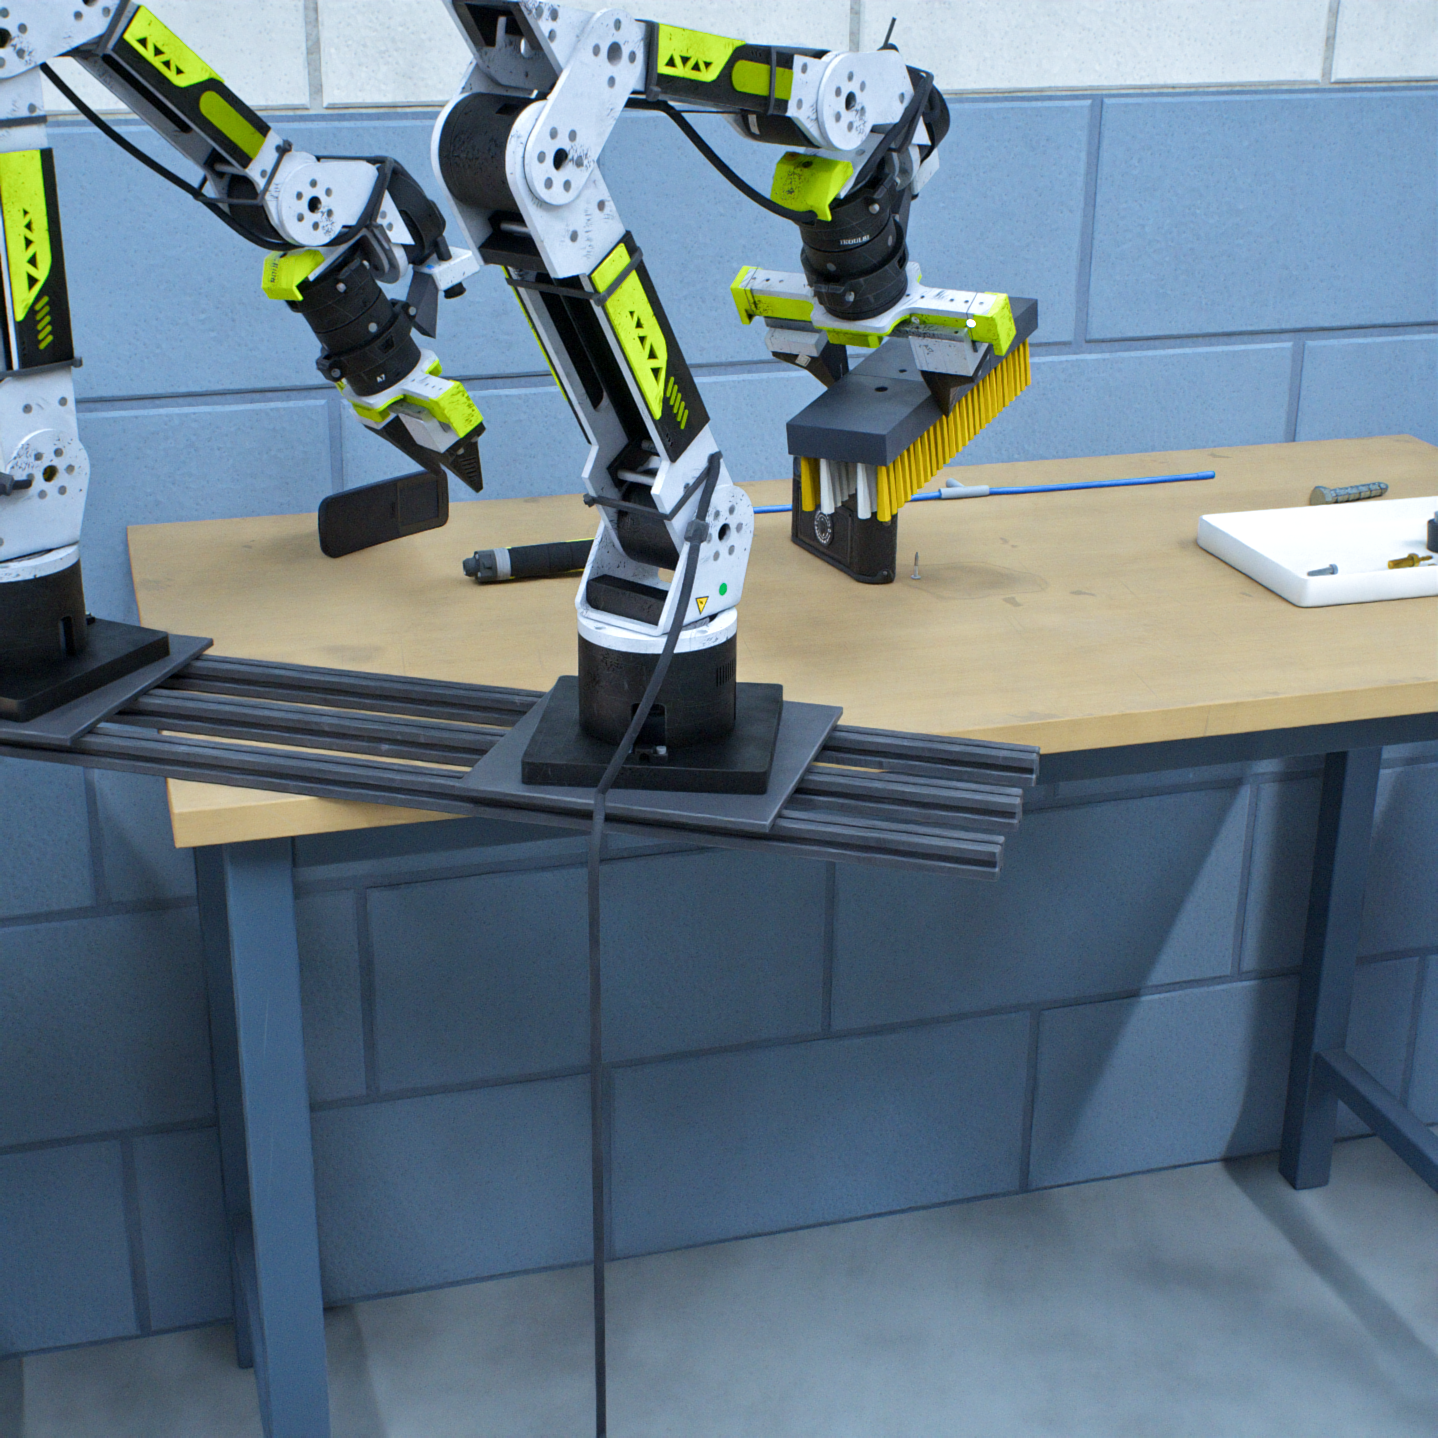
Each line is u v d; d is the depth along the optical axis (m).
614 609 1.312
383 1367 2.109
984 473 2.033
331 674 1.490
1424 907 2.395
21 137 1.347
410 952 2.077
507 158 1.111
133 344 1.814
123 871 1.972
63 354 1.401
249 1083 1.440
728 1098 2.233
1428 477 2.032
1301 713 1.529
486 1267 2.225
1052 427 2.071
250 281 1.822
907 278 1.424
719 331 1.948
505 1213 2.208
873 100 1.320
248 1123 1.451
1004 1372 2.109
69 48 1.349
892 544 1.726
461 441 1.592
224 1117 2.005
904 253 1.397
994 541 1.840
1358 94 2.039
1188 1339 2.157
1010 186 1.976
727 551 1.314
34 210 1.360
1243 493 1.978
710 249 1.920
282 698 1.492
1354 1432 2.034
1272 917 2.343
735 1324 2.174
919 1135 2.315
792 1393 2.079
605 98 1.142
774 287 1.457
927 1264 2.266
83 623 1.459
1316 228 2.074
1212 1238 2.312
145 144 1.762
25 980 1.983
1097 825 2.240
